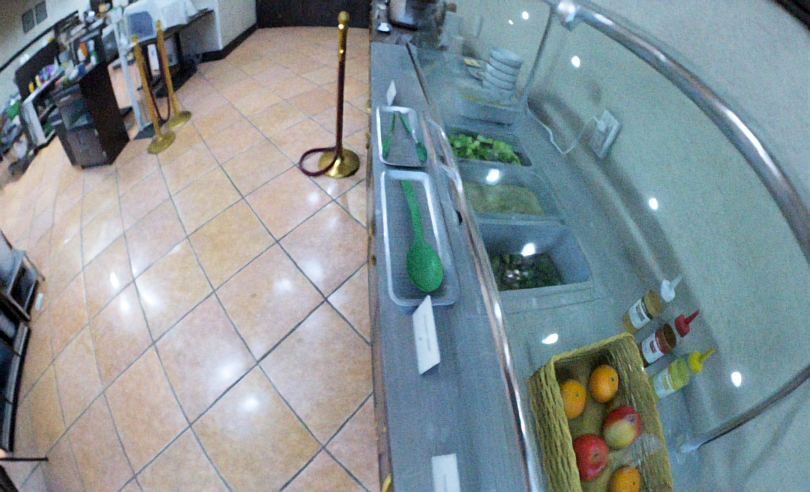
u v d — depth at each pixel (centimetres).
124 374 79.5
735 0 16.9
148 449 64.8
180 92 244.9
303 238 153.8
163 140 182.1
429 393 36.0
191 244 135.3
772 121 16.7
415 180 63.2
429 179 62.7
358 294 139.0
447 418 34.1
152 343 95.3
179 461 68.6
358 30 445.9
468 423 33.9
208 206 154.4
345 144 214.8
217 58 307.7
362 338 125.3
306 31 415.6
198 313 112.8
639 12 47.4
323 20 433.3
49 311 70.1
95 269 103.1
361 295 139.0
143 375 84.1
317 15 423.8
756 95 19.6
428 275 47.6
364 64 332.2
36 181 116.1
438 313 44.2
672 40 39.4
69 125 116.7
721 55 26.3
